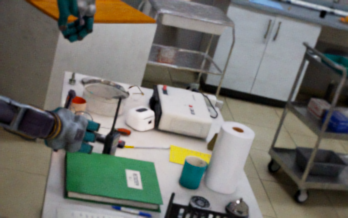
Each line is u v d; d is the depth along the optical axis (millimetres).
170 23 4573
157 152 2456
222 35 5238
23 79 3885
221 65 5345
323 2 5837
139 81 4254
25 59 3850
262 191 4072
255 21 5216
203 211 2031
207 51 5159
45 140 1873
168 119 2606
